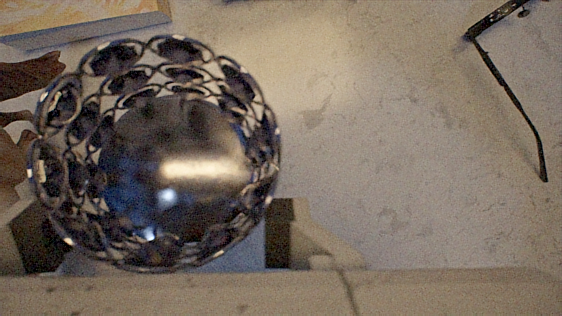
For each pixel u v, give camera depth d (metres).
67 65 0.321
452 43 0.328
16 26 0.281
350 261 0.090
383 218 0.337
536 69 0.332
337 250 0.094
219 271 0.337
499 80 0.302
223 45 0.324
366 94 0.329
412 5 0.325
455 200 0.338
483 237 0.341
